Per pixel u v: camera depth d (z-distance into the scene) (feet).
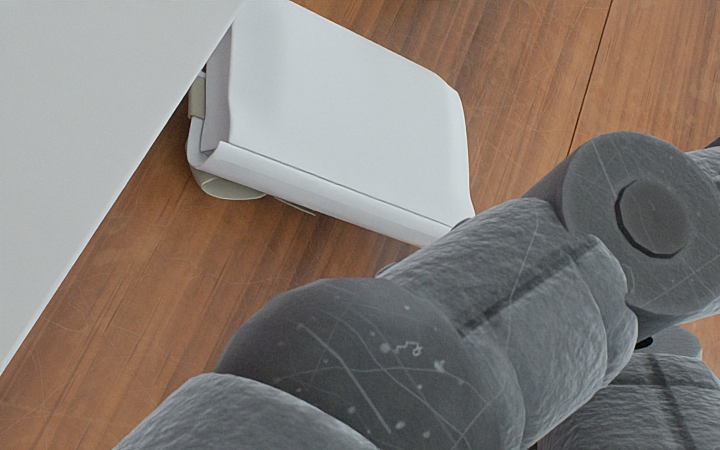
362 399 0.229
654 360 0.335
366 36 1.325
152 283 1.028
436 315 0.250
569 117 1.609
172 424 0.225
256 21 1.060
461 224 0.293
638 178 0.290
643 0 1.859
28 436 0.907
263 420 0.219
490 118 1.469
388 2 1.370
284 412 0.220
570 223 0.276
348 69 1.110
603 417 0.296
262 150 1.008
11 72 0.721
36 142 0.723
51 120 0.734
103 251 0.998
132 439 0.229
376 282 0.258
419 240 1.161
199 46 0.840
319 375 0.230
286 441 0.215
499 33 1.529
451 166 1.180
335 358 0.232
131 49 0.794
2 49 0.720
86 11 0.773
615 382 0.322
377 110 1.120
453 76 1.431
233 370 0.244
